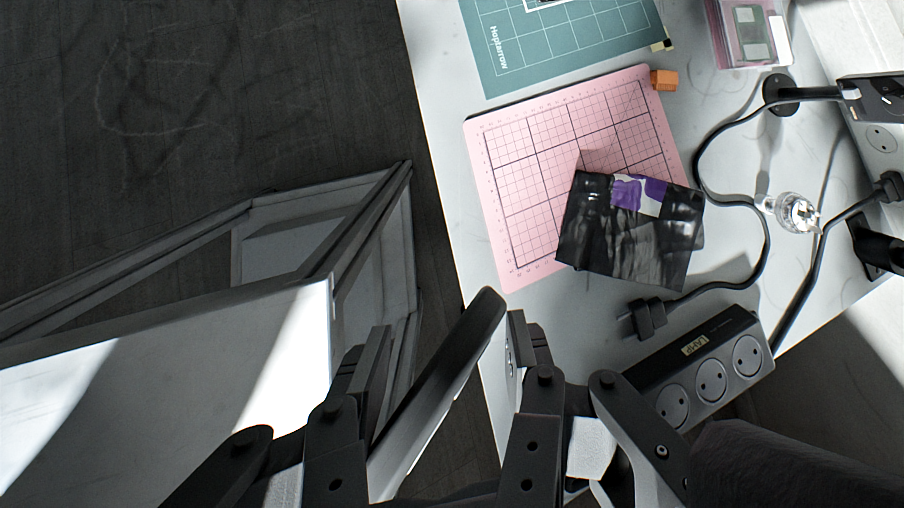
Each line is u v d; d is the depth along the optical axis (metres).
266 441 0.097
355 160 1.035
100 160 0.904
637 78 0.484
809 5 0.561
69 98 0.918
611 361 0.399
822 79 0.562
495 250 0.395
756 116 0.518
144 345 0.290
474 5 0.455
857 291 0.490
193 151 0.952
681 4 0.533
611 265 0.399
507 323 0.152
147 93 0.958
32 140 0.883
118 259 0.514
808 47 0.570
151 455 0.277
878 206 0.531
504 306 0.154
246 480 0.089
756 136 0.510
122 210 0.891
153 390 0.285
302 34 1.080
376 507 0.083
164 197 0.916
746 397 1.052
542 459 0.087
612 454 0.107
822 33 0.552
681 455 0.093
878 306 0.641
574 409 0.113
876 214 0.527
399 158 1.063
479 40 0.446
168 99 0.966
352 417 0.104
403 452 0.117
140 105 0.948
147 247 0.557
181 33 1.008
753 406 1.050
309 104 1.041
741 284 0.450
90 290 0.473
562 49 0.469
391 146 1.065
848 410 0.749
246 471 0.089
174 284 0.882
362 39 1.116
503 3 0.465
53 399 0.272
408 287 0.880
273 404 0.300
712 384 0.387
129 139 0.927
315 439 0.097
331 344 0.322
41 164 0.876
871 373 0.683
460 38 0.444
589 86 0.465
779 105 0.523
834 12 0.529
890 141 0.494
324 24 1.101
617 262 0.402
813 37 0.569
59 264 0.843
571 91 0.458
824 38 0.550
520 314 0.153
